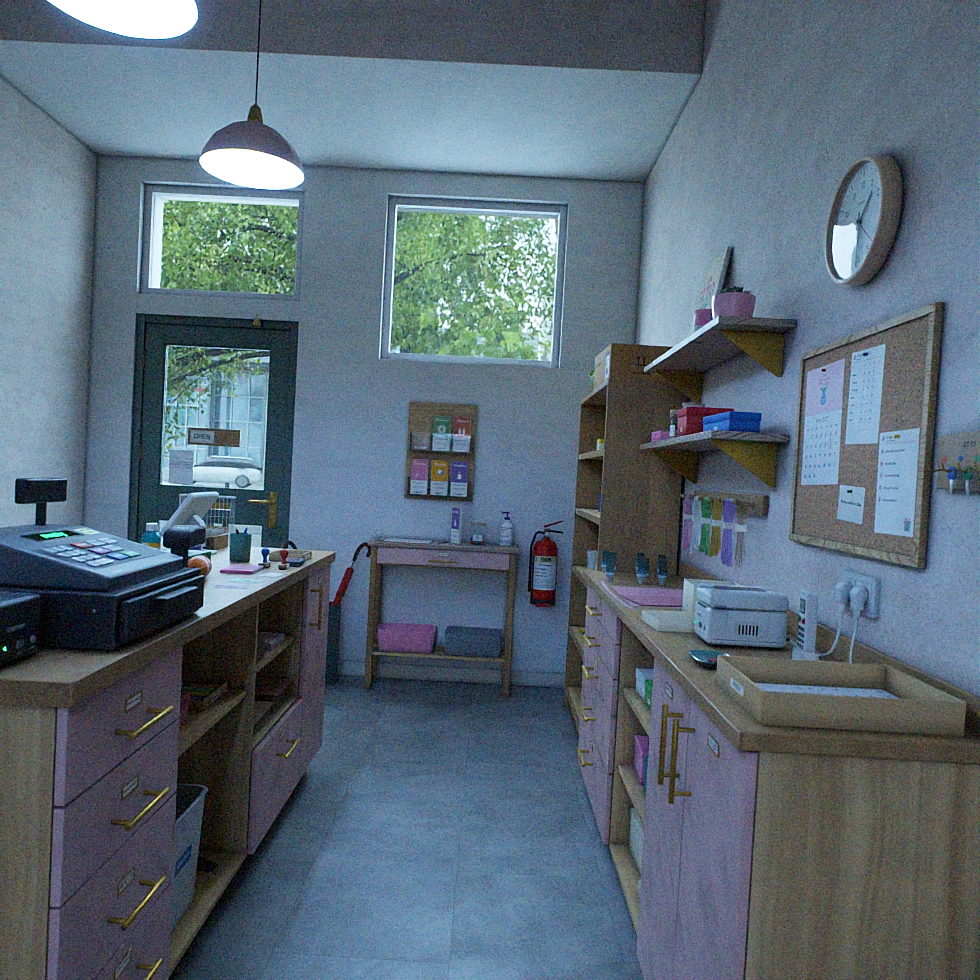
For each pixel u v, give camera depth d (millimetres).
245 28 3357
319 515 4655
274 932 2078
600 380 3630
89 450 4661
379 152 4353
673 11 3334
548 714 4120
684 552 3195
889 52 1680
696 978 1407
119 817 1415
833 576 1814
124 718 1414
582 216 4588
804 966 1213
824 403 1885
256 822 2315
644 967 1818
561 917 2222
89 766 1295
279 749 2538
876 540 1599
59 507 4406
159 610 1540
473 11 3344
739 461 2215
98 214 4622
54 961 1229
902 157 1601
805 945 1212
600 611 2805
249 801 2295
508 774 3264
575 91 3549
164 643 1535
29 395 4065
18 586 1425
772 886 1210
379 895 2286
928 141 1505
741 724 1231
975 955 1209
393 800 2946
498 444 4631
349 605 4668
